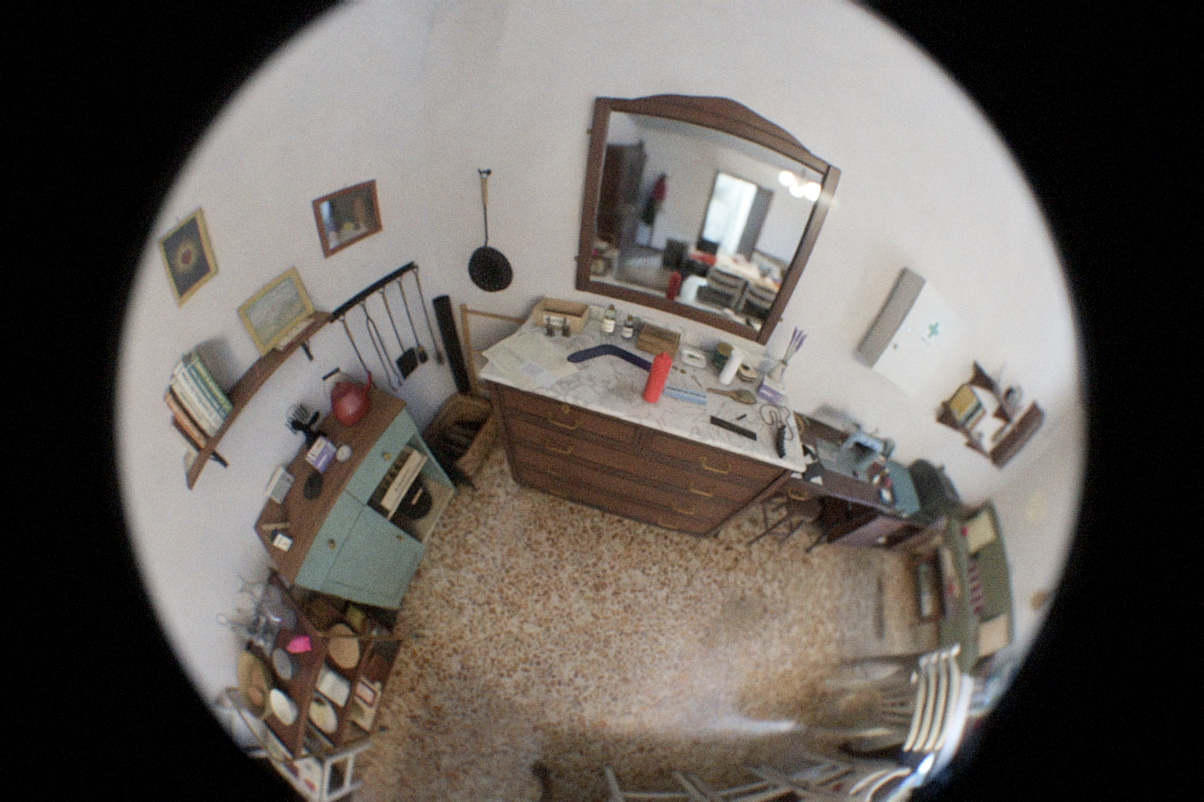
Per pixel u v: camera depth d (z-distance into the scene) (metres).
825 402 1.120
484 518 1.426
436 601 1.065
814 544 1.392
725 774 0.492
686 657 1.034
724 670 0.971
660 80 0.419
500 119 0.595
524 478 1.449
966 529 0.924
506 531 1.400
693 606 1.227
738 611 1.202
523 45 0.329
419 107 0.493
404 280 1.006
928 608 0.809
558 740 0.685
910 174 0.262
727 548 1.464
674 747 0.669
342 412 0.711
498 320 1.352
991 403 0.496
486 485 1.561
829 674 0.829
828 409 1.140
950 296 0.442
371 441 0.745
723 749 0.624
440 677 0.798
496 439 1.785
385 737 0.422
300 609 0.374
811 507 1.196
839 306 0.786
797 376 1.088
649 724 0.775
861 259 0.616
